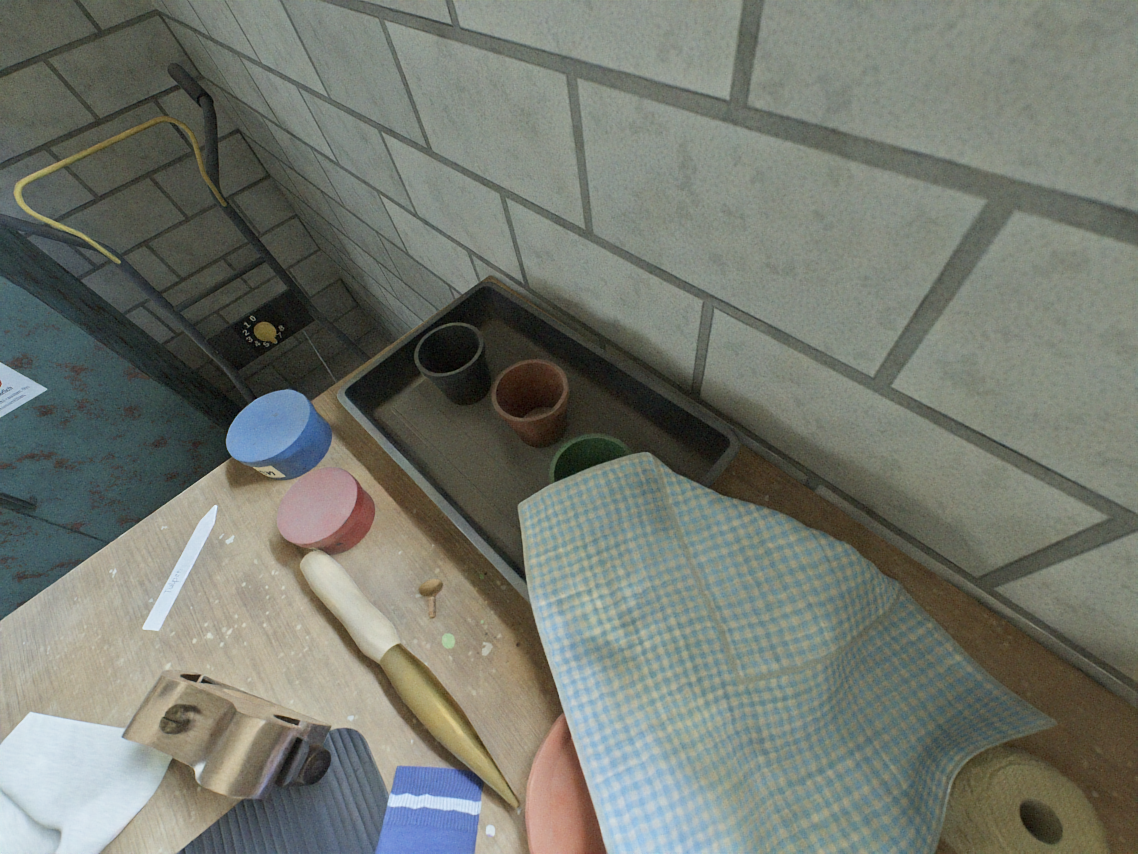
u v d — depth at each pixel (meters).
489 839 0.306
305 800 0.329
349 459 0.487
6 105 0.982
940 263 0.216
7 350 0.919
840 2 0.182
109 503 1.210
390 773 0.334
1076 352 0.200
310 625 0.399
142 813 0.342
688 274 0.344
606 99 0.296
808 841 0.284
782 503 0.399
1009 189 0.182
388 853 0.301
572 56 0.293
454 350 0.499
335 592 0.384
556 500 0.355
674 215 0.317
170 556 0.454
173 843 0.329
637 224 0.350
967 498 0.291
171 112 1.154
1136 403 0.196
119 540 0.473
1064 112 0.158
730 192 0.274
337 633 0.392
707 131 0.259
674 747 0.286
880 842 0.277
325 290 1.663
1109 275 0.177
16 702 0.399
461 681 0.359
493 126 0.403
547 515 0.356
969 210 0.195
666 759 0.279
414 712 0.334
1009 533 0.285
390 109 0.525
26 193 1.068
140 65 1.077
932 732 0.301
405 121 0.517
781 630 0.292
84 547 1.228
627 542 0.344
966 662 0.318
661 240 0.342
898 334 0.254
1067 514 0.250
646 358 0.467
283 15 0.572
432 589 0.398
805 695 0.298
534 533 0.359
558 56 0.302
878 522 0.369
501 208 0.486
